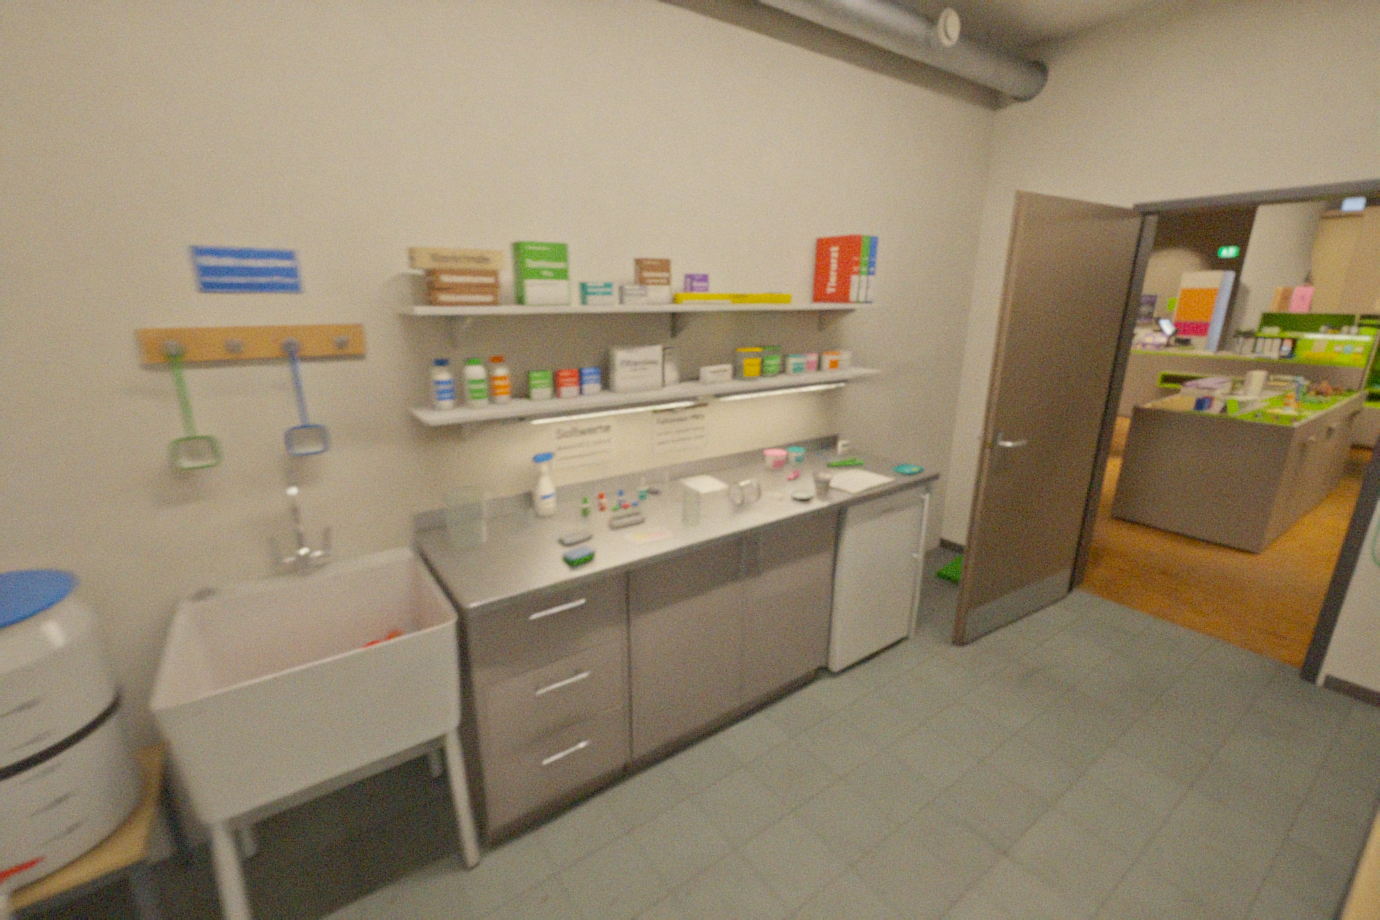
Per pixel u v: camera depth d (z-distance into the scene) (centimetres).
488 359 208.0
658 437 256.8
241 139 157.7
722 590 218.6
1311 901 173.0
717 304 237.8
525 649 176.0
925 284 341.3
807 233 280.5
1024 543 305.6
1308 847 190.0
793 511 227.2
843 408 324.2
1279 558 399.6
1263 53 252.8
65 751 133.0
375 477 195.4
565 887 176.4
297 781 144.9
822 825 197.3
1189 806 205.1
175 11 145.5
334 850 187.9
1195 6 267.7
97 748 139.6
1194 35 269.5
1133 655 291.2
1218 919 167.9
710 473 275.3
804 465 288.6
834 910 170.1
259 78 157.1
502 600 162.8
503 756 180.0
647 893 174.7
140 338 153.6
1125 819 199.9
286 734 140.2
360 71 169.1
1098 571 379.9
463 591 165.3
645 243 232.9
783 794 209.5
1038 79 318.0
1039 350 270.8
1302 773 219.5
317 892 174.7
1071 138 314.6
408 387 195.1
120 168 146.1
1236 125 262.9
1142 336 898.6
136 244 150.7
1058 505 314.9
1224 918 168.2
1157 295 1543.1
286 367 174.7
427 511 206.4
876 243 273.1
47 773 130.3
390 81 173.7
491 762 178.0
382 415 192.5
